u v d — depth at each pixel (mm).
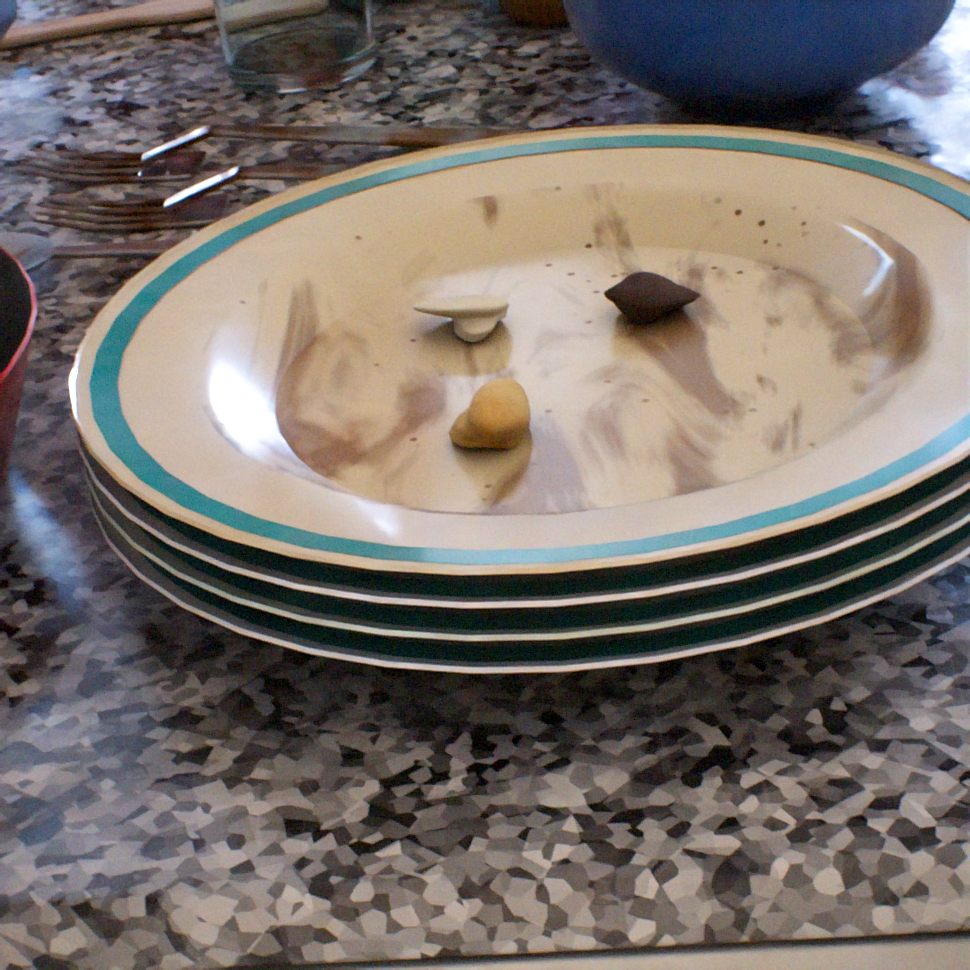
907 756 552
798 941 535
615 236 727
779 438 619
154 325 679
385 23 1009
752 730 567
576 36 881
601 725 574
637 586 553
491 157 754
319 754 576
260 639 621
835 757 555
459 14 1009
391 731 581
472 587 560
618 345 672
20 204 883
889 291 668
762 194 718
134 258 831
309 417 654
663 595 568
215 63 988
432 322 696
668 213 726
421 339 687
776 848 529
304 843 548
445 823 549
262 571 575
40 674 617
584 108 906
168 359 662
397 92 940
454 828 547
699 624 570
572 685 589
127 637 628
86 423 629
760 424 626
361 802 558
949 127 856
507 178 744
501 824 546
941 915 527
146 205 868
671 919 531
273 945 539
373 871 537
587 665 556
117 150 918
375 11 1023
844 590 575
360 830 550
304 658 611
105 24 1033
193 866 545
